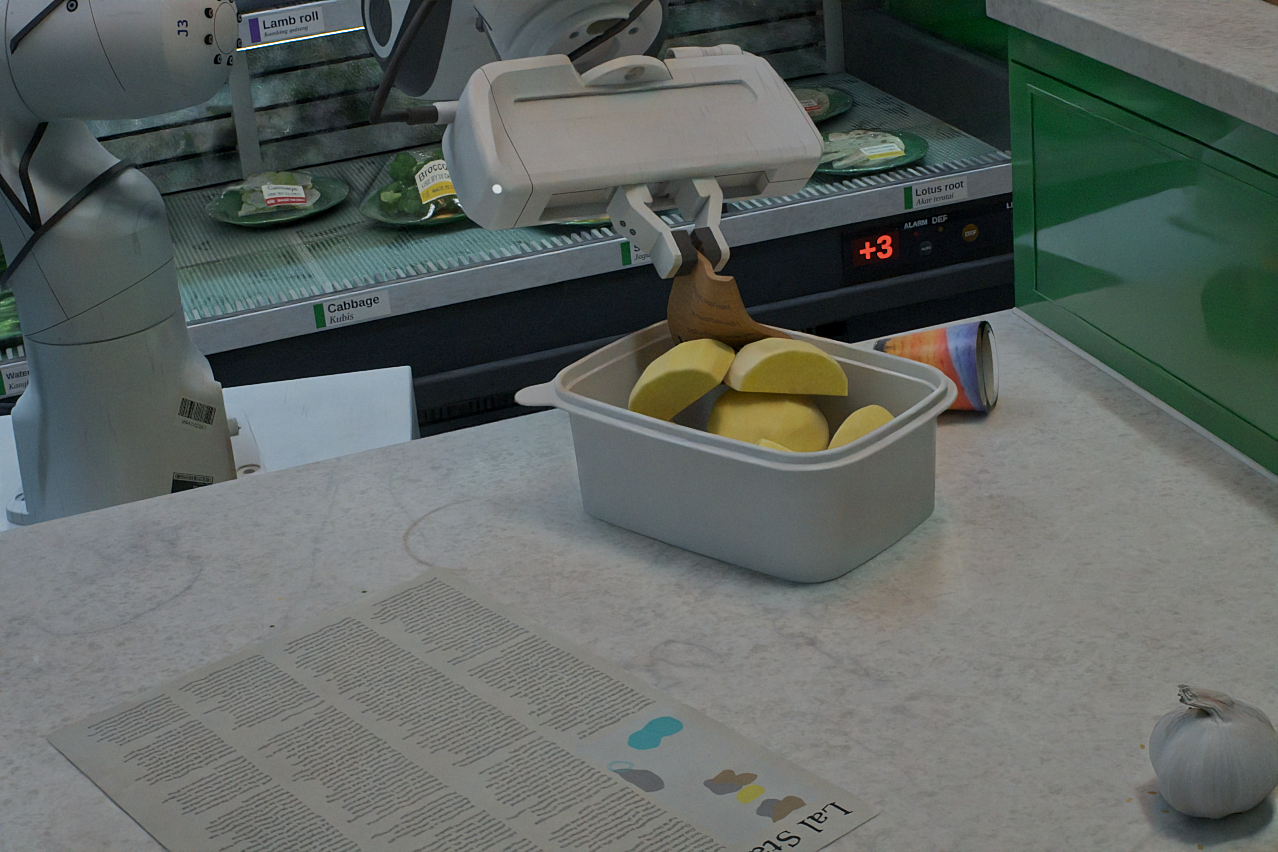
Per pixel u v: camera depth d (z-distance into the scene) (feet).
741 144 3.575
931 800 2.630
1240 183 3.259
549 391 3.399
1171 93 3.400
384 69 3.942
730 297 3.315
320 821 2.693
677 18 10.010
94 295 4.435
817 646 3.005
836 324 10.589
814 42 10.297
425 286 7.762
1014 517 3.316
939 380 3.282
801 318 8.299
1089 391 3.733
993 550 3.222
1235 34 3.367
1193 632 2.943
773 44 10.226
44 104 4.292
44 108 4.307
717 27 10.326
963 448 3.563
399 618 3.174
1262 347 3.307
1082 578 3.116
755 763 2.740
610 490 3.379
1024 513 3.325
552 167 3.385
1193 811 2.501
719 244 3.472
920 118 9.554
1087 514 3.302
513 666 3.022
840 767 2.718
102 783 2.811
